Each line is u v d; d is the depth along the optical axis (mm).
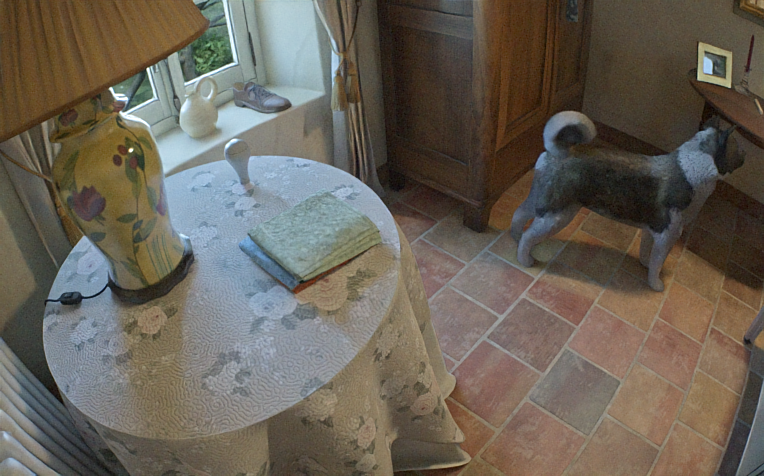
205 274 816
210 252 862
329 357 665
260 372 651
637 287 1624
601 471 1102
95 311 759
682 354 1354
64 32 369
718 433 1083
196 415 596
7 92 355
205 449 578
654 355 1376
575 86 2092
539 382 1374
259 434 613
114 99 604
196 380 642
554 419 1265
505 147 1773
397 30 1633
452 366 1458
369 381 737
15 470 444
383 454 784
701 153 1195
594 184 1429
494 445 1229
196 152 1460
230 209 963
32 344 1209
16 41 340
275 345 687
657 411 1210
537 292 1662
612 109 2354
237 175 1011
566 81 2001
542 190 1528
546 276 1718
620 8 1927
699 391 1224
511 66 1550
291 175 1043
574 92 2108
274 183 1024
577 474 1112
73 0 364
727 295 1518
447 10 1416
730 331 1380
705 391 1217
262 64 1800
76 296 770
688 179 1253
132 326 728
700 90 1453
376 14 1700
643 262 1688
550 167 1485
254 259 821
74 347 693
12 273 1072
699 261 1688
